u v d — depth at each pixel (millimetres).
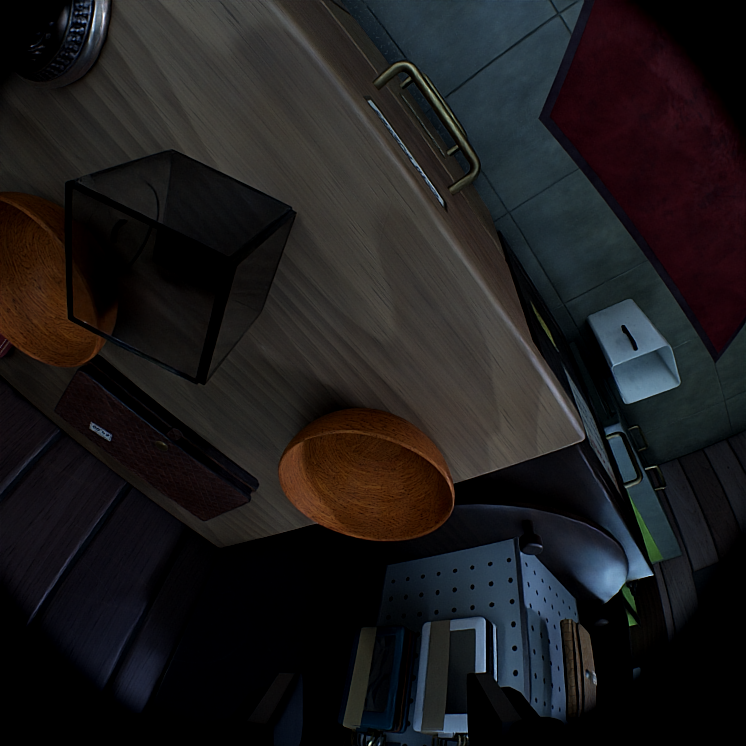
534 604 409
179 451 328
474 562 469
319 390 284
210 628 421
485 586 435
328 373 273
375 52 515
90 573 360
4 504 327
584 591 508
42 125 208
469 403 263
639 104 798
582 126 855
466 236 317
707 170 832
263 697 90
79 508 383
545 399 248
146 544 419
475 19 785
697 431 1268
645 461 1392
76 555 359
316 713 456
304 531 605
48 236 244
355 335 250
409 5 795
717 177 833
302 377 280
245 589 480
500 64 826
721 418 1216
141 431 324
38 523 344
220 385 302
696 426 1257
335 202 204
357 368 265
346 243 216
